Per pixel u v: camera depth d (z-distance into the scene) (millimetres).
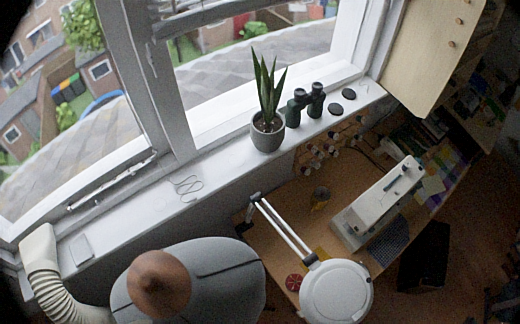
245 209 1164
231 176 778
